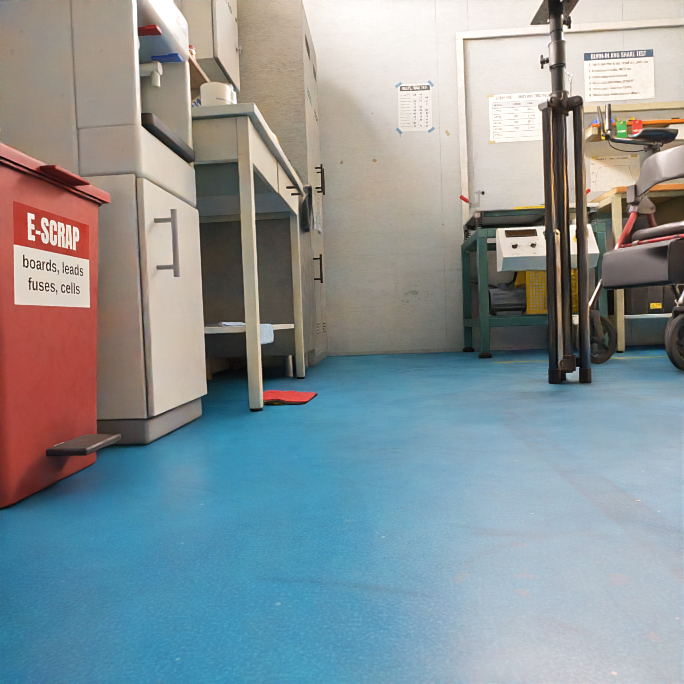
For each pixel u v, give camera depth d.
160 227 1.066
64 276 0.788
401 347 3.475
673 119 2.971
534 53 3.345
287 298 2.175
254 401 1.360
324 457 0.872
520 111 3.362
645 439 0.904
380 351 3.482
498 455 0.841
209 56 2.250
